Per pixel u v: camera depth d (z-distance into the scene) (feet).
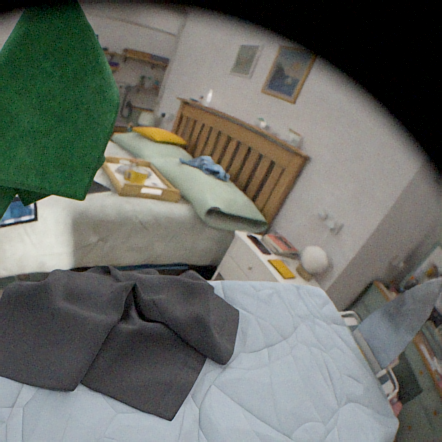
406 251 3.171
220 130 4.326
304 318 1.501
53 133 0.483
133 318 1.068
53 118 0.445
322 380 1.272
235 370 1.164
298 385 1.206
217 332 1.222
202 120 4.622
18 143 0.449
